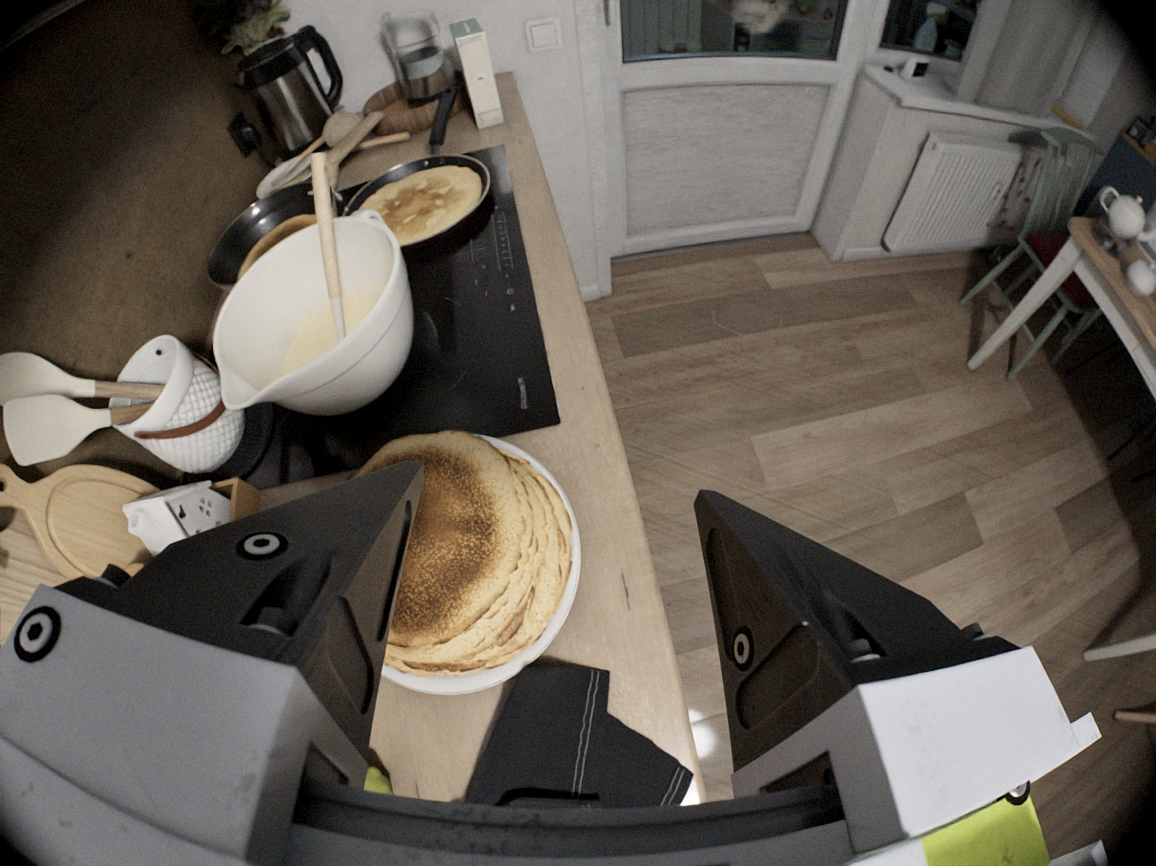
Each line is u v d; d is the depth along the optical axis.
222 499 0.451
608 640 0.402
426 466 0.433
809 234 1.819
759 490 1.359
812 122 1.354
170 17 0.461
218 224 0.679
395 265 0.427
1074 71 0.925
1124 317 0.728
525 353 0.544
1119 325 0.752
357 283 0.555
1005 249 1.724
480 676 0.379
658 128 1.353
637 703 0.374
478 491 0.418
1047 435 1.287
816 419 1.439
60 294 0.345
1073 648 0.944
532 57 0.928
